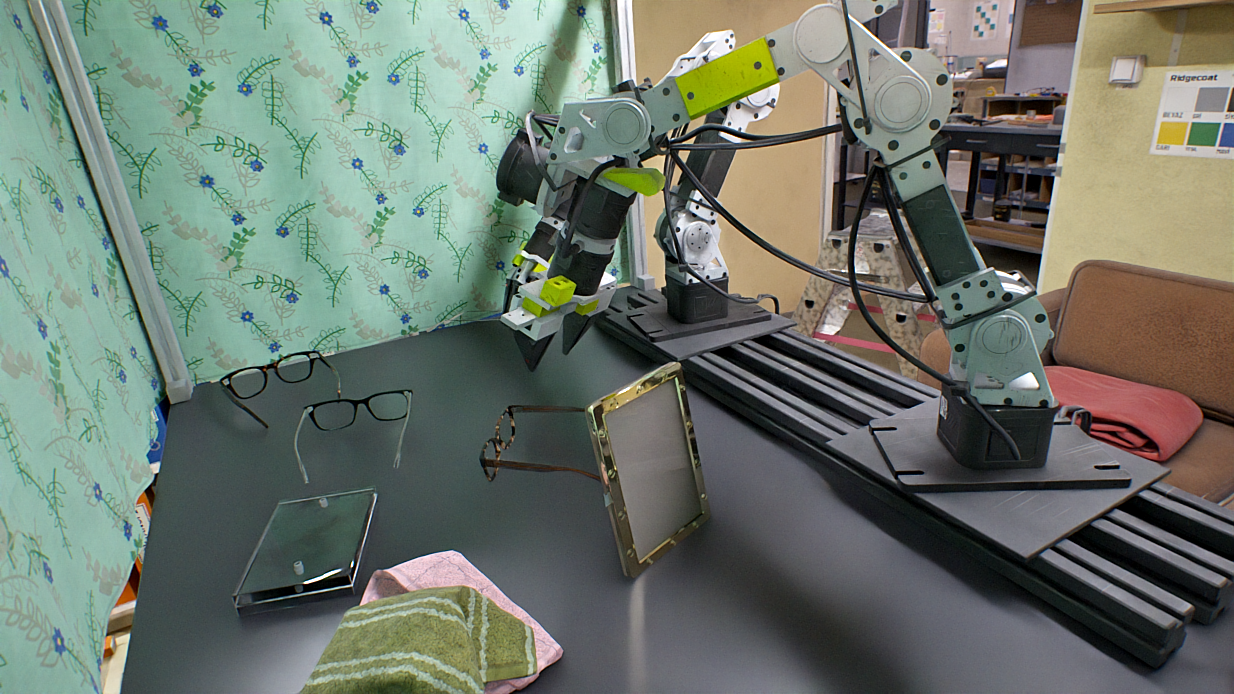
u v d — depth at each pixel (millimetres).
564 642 566
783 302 3063
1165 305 1674
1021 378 665
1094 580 537
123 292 1011
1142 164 1891
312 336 1212
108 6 942
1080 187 2047
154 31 975
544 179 664
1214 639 526
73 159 931
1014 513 610
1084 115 1990
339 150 1134
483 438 897
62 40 900
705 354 1004
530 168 672
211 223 1078
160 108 1003
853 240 667
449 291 1294
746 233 734
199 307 1101
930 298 693
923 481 647
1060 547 575
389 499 779
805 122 2821
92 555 622
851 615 573
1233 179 1723
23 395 563
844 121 601
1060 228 2128
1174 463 1493
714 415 913
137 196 1022
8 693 414
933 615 567
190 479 849
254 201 1103
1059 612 561
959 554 632
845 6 542
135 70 976
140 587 666
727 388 921
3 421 522
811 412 819
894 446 707
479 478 807
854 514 697
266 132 1082
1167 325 1676
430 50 1160
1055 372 1774
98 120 943
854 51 552
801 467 784
